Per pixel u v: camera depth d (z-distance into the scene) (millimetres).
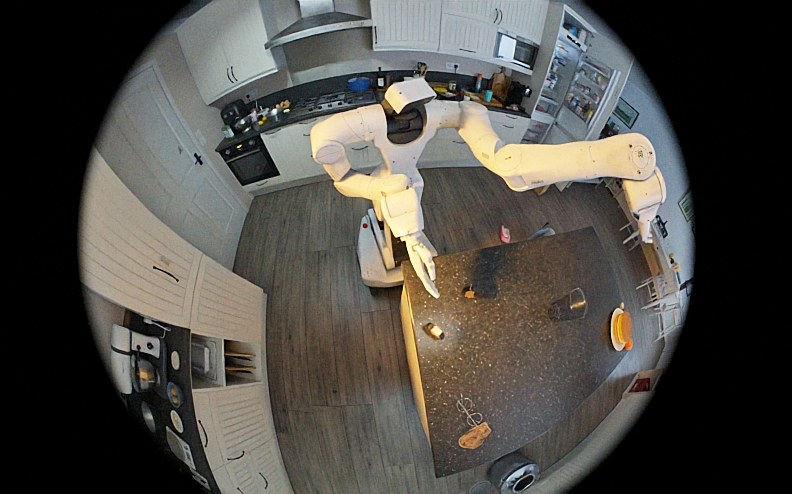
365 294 1542
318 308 1485
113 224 194
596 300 536
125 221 262
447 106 467
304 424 976
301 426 963
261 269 1665
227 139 1411
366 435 956
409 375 1210
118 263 216
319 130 444
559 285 604
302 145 1677
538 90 1227
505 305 592
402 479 707
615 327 416
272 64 1020
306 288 1572
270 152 1642
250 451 503
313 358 1277
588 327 485
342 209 1987
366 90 1542
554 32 567
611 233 1724
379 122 448
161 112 547
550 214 1906
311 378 1192
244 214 1980
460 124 501
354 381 1193
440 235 1796
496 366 489
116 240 212
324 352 1305
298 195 2129
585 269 622
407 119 472
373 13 804
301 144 1664
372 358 1285
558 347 478
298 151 1726
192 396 384
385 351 1311
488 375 477
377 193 572
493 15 713
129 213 283
